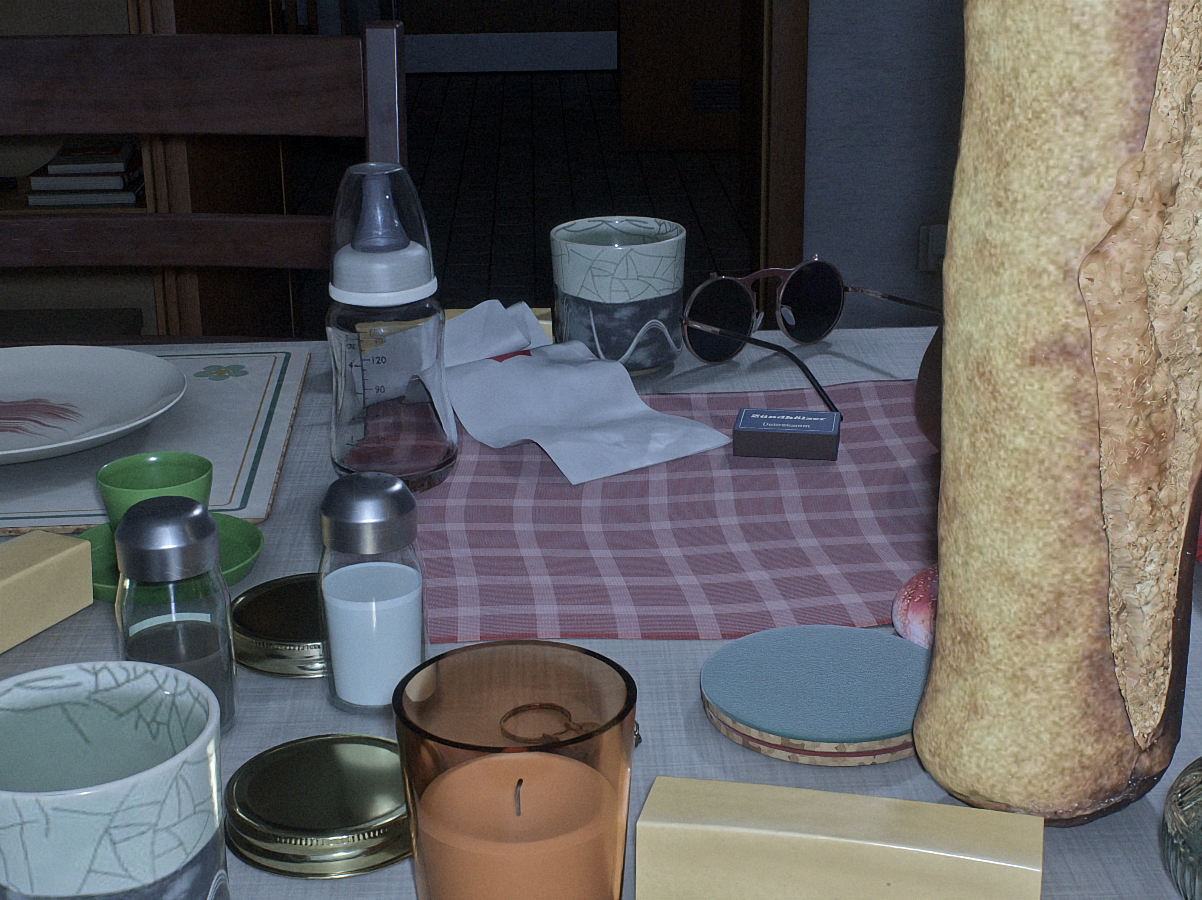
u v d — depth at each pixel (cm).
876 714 66.7
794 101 315.9
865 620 76.9
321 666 72.7
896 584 80.5
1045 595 57.2
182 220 144.0
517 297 415.0
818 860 55.6
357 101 140.2
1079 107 52.3
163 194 229.0
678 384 107.9
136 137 313.2
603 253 105.8
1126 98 52.0
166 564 65.2
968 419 57.3
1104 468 55.8
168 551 65.1
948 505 59.1
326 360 113.3
